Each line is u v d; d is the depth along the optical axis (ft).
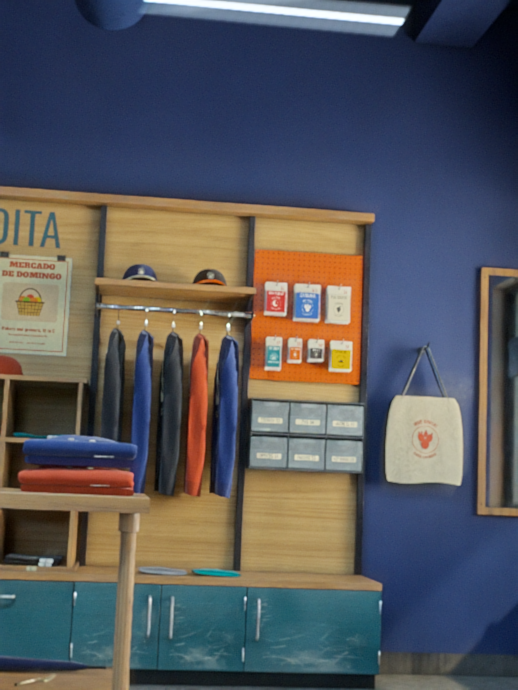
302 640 14.862
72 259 16.567
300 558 16.423
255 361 16.650
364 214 16.933
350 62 17.569
